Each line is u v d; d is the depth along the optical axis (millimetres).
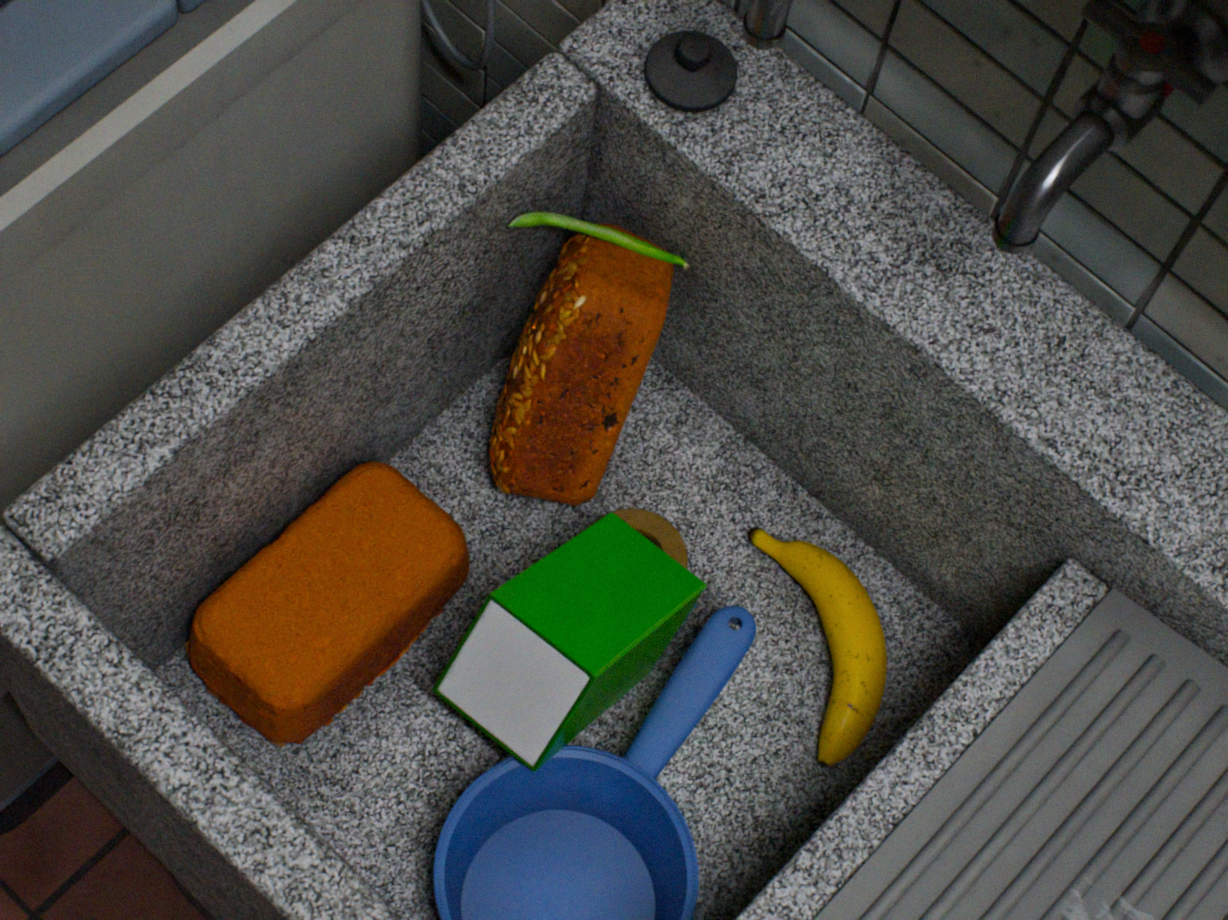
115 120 1184
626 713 1342
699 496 1406
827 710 1333
